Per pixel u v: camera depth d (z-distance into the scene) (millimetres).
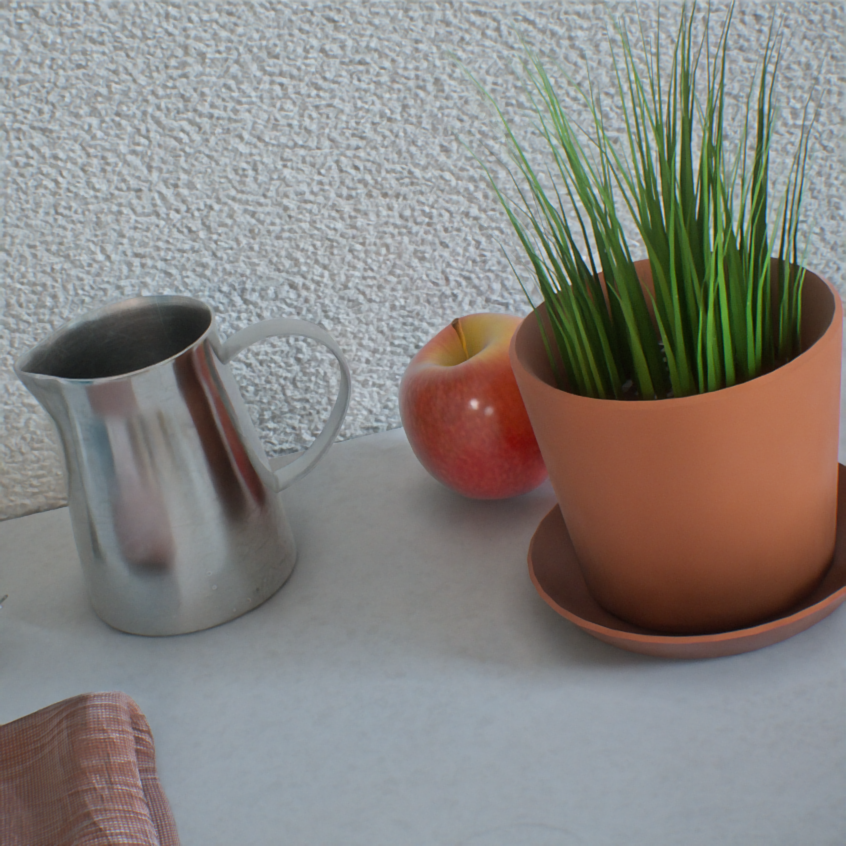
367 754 659
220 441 734
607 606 691
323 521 805
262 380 866
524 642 698
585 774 625
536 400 653
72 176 818
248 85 809
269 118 816
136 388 712
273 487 766
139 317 775
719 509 640
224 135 817
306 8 798
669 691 654
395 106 819
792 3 818
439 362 781
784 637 659
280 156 824
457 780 636
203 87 808
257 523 750
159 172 821
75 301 841
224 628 748
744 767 610
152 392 715
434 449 766
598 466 645
